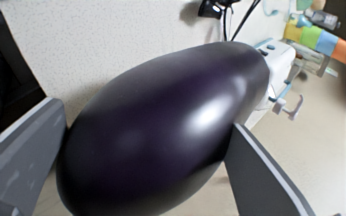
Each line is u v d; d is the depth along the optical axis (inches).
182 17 8.73
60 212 12.50
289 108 20.57
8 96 27.35
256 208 2.18
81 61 6.50
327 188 12.10
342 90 22.72
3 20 18.34
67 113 7.25
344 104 20.16
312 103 20.92
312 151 15.43
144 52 8.47
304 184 12.99
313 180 13.06
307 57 23.58
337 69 28.03
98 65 7.16
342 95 21.75
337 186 11.94
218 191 13.89
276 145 16.69
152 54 8.88
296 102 21.32
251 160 2.59
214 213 12.48
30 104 25.22
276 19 17.24
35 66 5.22
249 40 15.24
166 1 7.53
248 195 2.45
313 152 15.31
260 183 2.25
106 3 5.82
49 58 5.48
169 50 9.51
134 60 8.34
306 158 14.96
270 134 17.84
